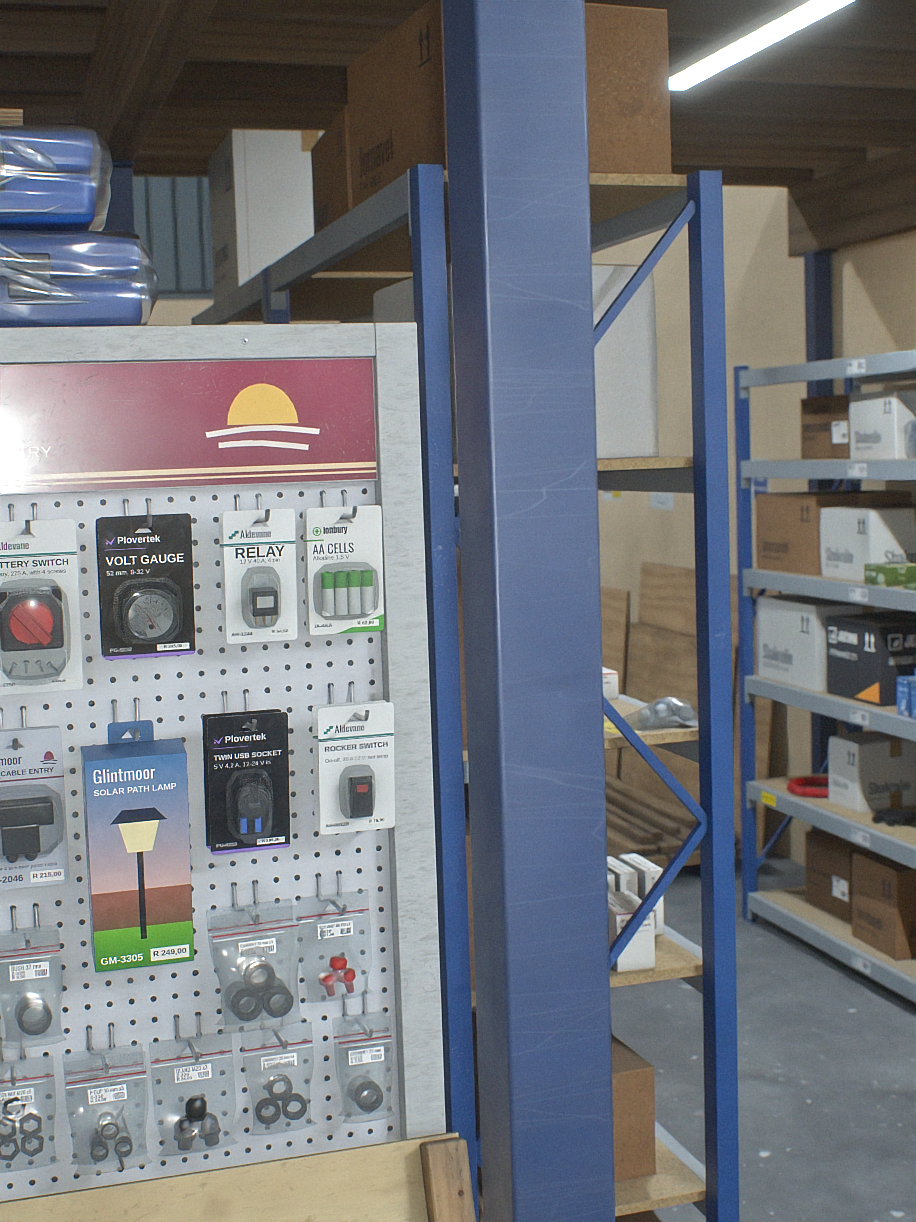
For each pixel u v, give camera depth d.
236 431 1.803
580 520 1.119
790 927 5.744
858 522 5.248
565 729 1.128
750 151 5.900
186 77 4.463
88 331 1.736
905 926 5.194
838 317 6.322
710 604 2.577
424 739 1.886
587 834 1.140
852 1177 3.935
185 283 11.608
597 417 2.622
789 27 3.758
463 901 2.496
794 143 5.501
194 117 4.876
